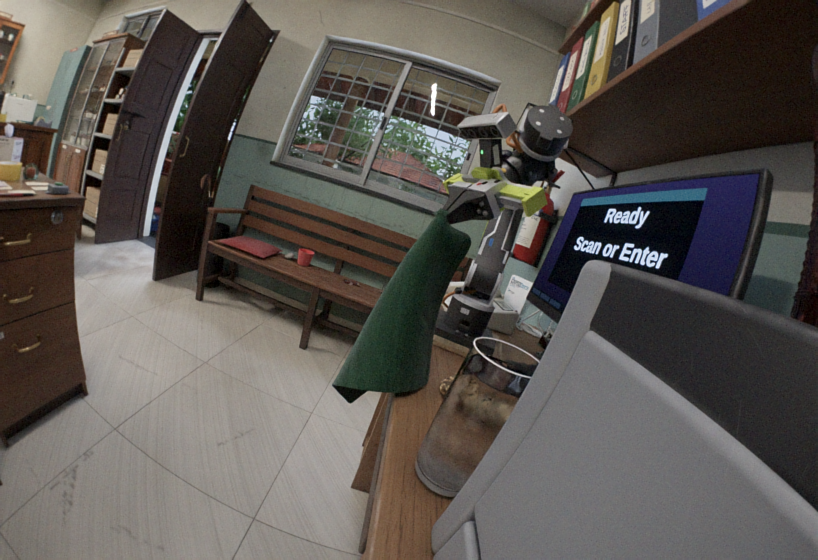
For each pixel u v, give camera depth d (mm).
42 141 760
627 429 68
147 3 1459
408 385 348
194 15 1573
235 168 1892
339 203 1939
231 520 555
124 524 332
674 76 276
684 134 391
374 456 834
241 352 1378
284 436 988
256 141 1853
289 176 1905
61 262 442
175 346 1142
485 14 1631
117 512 347
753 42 119
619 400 77
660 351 69
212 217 1529
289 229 1978
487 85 1846
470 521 129
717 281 204
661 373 66
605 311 104
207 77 1320
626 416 71
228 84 1544
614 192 458
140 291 1373
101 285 1174
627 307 92
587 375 98
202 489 599
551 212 1124
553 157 341
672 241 287
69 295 490
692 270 243
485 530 109
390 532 160
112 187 1530
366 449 828
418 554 146
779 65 110
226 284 1987
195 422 825
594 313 111
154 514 424
